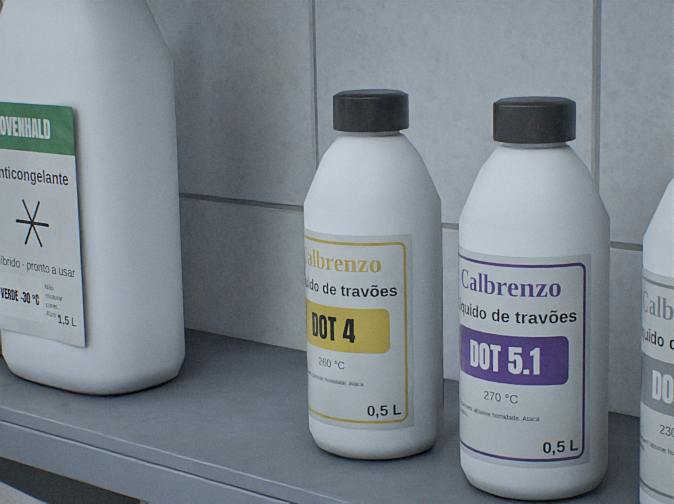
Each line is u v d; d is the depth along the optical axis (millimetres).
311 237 740
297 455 760
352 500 671
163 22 1014
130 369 865
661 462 628
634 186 798
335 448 749
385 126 729
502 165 672
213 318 1025
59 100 841
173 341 887
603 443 693
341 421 742
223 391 879
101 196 844
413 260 729
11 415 825
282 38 946
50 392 885
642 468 645
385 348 731
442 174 880
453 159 873
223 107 989
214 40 985
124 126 842
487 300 672
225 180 998
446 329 895
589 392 678
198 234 1023
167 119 867
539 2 819
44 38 844
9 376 923
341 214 723
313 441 782
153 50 856
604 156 807
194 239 1026
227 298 1014
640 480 649
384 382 734
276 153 964
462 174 870
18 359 900
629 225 803
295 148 953
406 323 732
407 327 733
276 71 953
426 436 749
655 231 622
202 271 1026
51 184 854
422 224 730
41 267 871
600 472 692
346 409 740
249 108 974
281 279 978
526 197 662
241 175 988
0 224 891
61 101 840
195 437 794
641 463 646
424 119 882
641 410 643
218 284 1017
